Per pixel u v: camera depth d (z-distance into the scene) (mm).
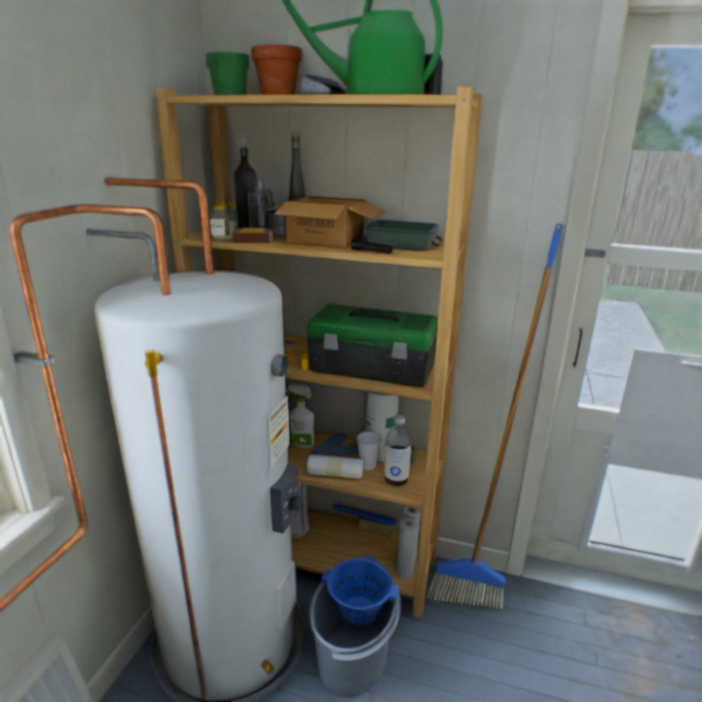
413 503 1832
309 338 1743
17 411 1269
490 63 1568
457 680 1803
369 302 1975
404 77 1406
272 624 1694
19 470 1303
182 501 1386
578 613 2058
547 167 1629
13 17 1135
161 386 1252
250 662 1682
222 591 1526
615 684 1791
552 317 1781
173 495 1332
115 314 1235
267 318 1327
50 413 1388
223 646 1613
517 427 1989
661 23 1495
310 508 2451
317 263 1977
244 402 1337
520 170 1654
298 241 1664
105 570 1679
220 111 1819
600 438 2031
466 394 2000
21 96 1183
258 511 1489
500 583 2038
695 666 1851
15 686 1352
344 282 1976
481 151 1667
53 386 1265
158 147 1652
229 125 1876
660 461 1969
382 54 1387
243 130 1868
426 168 1735
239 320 1252
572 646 1925
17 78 1167
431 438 1712
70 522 1507
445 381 1653
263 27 1717
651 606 2090
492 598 2081
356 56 1422
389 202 1813
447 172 1721
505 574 2238
